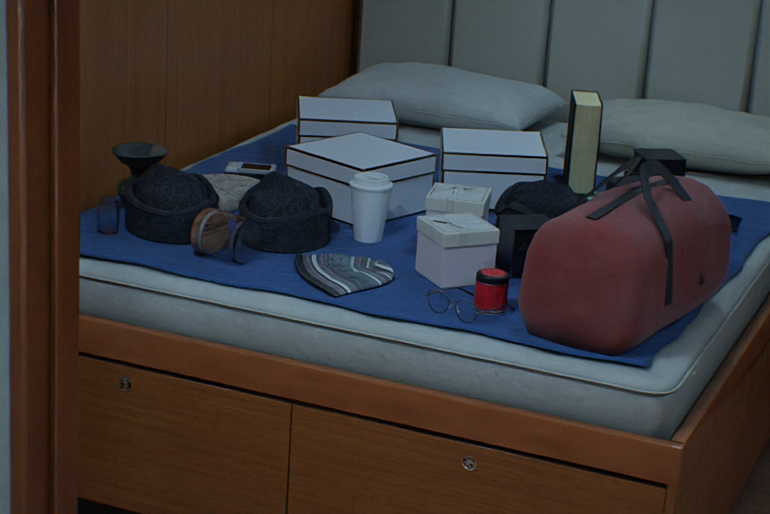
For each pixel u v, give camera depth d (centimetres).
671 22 489.3
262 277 352.6
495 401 325.4
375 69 500.3
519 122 470.0
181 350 345.4
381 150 402.3
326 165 392.4
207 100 451.0
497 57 512.4
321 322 336.0
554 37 503.9
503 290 338.4
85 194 402.5
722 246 348.7
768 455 434.7
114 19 400.8
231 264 359.4
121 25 404.1
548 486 321.6
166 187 371.2
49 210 158.9
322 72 516.8
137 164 385.6
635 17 493.0
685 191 340.8
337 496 340.5
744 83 486.5
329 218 374.7
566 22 501.2
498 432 322.5
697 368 332.7
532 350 324.9
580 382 317.6
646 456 312.1
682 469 313.6
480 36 512.7
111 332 350.8
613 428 317.5
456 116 475.3
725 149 450.2
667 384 314.8
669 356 326.7
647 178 332.2
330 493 340.9
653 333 329.9
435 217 359.7
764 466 428.1
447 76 491.1
